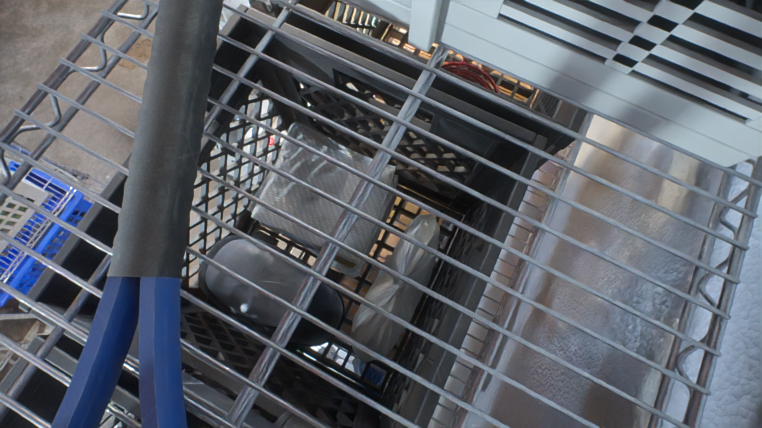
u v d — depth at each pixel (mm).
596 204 543
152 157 183
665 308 313
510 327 638
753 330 232
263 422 263
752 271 253
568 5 171
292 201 476
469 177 427
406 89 225
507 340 622
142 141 185
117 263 171
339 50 325
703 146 205
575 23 216
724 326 193
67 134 2120
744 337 236
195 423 260
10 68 2230
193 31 203
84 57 2253
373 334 395
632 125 216
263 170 512
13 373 256
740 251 204
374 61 345
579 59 193
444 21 215
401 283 379
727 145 197
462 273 339
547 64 206
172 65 195
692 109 187
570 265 529
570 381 392
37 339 261
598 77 197
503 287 195
